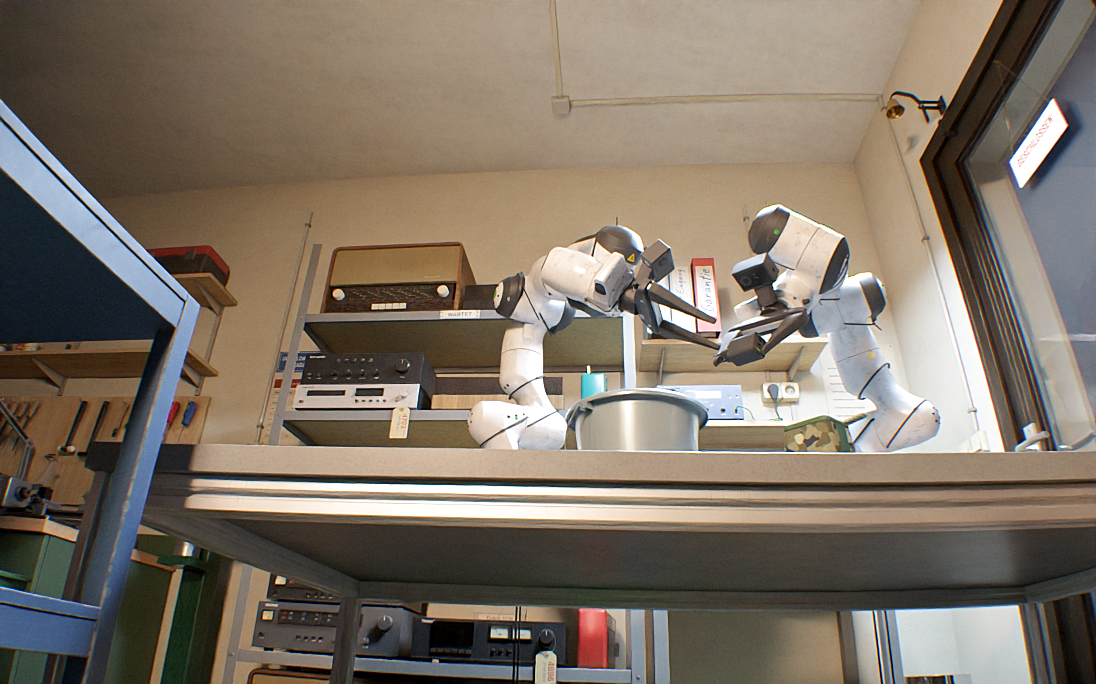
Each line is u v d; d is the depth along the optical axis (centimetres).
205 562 208.0
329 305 237.3
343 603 154.5
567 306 162.9
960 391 203.4
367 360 221.1
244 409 266.1
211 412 267.1
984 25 176.9
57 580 180.8
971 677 177.9
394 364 219.2
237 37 242.3
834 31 230.5
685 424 121.4
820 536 91.1
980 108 184.3
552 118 278.0
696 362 244.6
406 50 248.3
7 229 53.3
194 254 276.7
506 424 151.9
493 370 260.5
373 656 218.8
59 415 272.0
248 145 296.9
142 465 63.5
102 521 60.5
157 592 227.8
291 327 281.7
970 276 194.5
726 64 248.2
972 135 191.1
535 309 160.2
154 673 222.1
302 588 192.8
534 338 164.7
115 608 58.5
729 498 67.8
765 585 139.0
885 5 218.3
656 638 175.7
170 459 73.1
